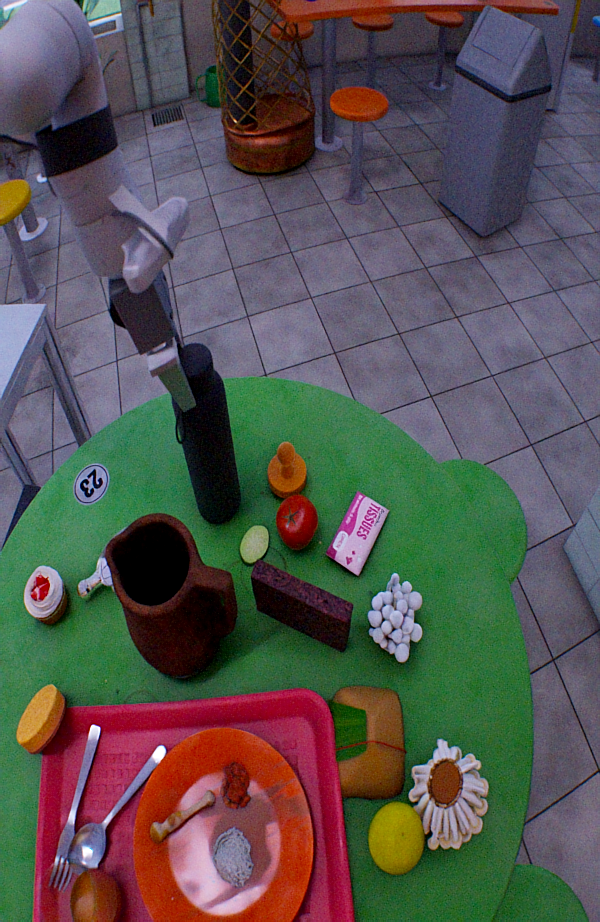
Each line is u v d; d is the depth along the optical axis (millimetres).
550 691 1367
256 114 2768
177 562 685
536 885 767
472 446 1809
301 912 533
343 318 2154
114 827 581
